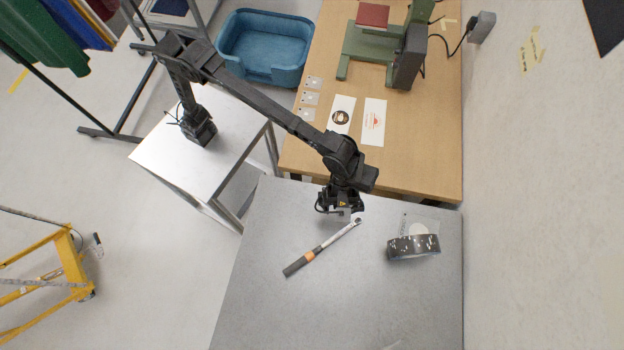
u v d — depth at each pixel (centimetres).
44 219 151.4
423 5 99.4
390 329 81.9
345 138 66.8
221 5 262.2
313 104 113.2
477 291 79.2
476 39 104.8
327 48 125.1
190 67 62.5
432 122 109.8
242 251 90.7
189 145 114.8
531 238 62.6
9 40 135.6
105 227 180.6
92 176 194.5
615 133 48.0
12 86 225.4
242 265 89.0
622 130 46.9
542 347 54.4
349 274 87.9
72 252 160.3
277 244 91.5
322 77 118.7
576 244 51.3
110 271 170.0
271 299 85.1
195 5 203.3
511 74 82.6
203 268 170.6
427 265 88.9
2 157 200.5
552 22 69.1
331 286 86.5
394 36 116.4
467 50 118.8
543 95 67.4
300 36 226.9
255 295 85.6
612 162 47.5
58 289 166.1
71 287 156.5
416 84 117.1
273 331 81.8
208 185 107.9
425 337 81.1
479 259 81.2
